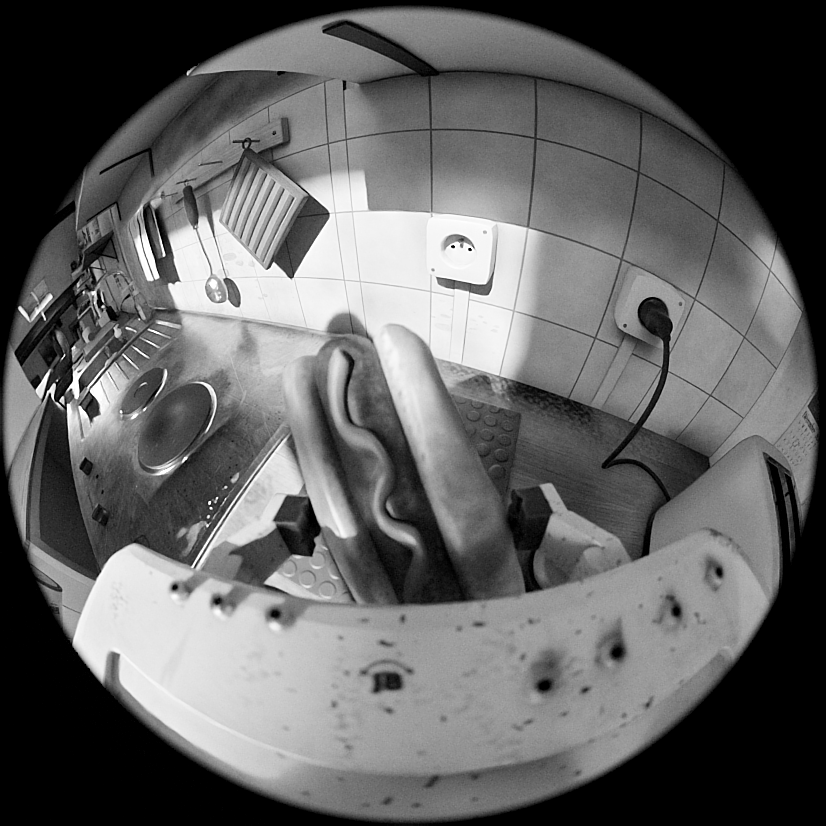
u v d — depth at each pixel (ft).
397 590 0.268
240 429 1.130
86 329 2.562
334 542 0.271
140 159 0.696
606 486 0.901
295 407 0.274
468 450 0.295
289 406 0.279
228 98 0.460
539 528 0.260
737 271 0.342
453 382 1.276
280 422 1.152
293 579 0.727
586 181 0.528
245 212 0.941
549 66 0.187
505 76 0.319
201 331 1.785
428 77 0.399
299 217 1.051
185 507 0.865
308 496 0.306
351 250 1.114
